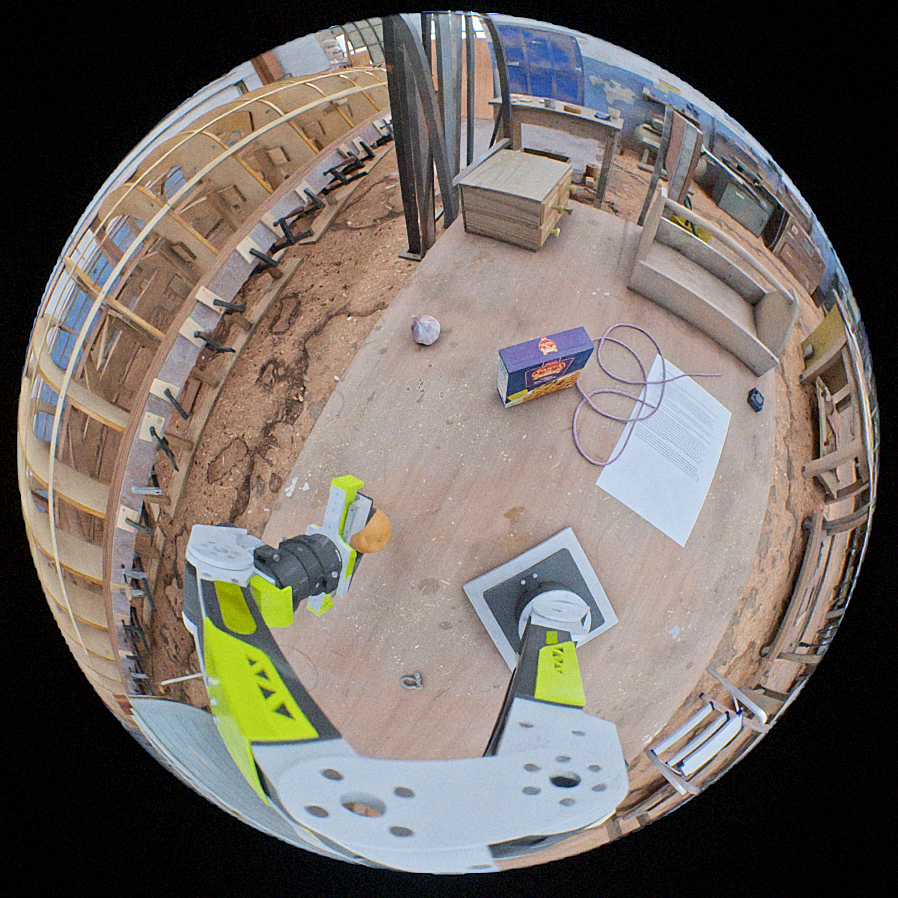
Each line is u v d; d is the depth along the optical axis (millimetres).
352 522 314
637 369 488
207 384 1585
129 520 738
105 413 671
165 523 1406
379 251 1625
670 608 379
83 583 592
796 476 945
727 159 827
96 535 1549
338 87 910
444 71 533
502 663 402
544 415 492
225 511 1349
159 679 1094
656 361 487
